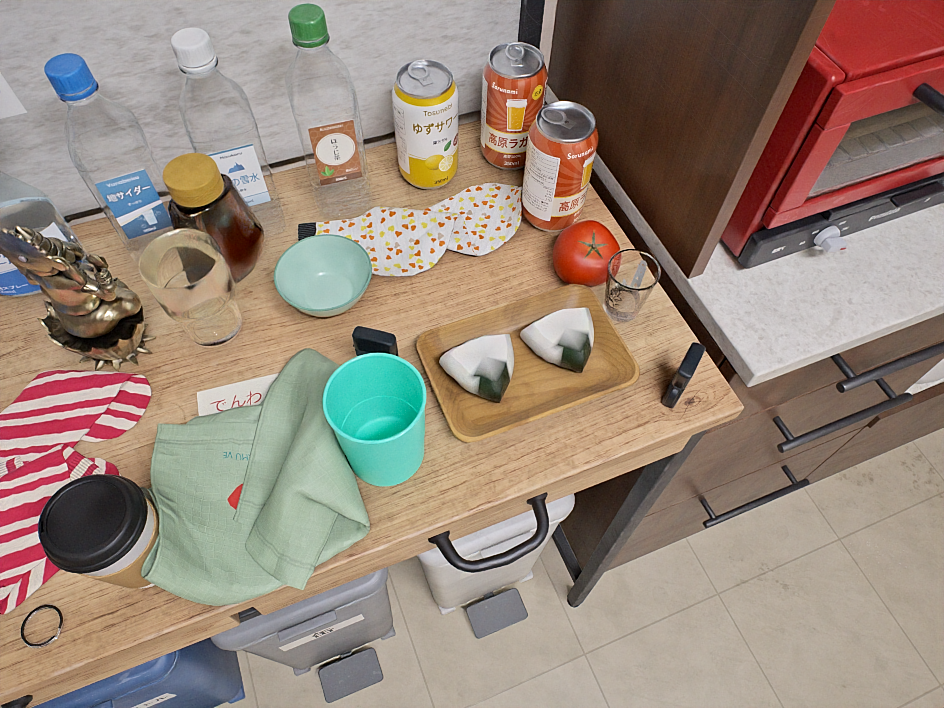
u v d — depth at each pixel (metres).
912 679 1.297
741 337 0.646
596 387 0.603
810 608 1.364
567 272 0.642
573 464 0.576
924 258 0.701
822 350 0.641
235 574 0.506
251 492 0.548
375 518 0.549
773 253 0.665
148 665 0.875
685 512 1.147
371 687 1.278
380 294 0.667
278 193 0.737
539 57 0.679
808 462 1.210
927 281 0.685
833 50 0.522
